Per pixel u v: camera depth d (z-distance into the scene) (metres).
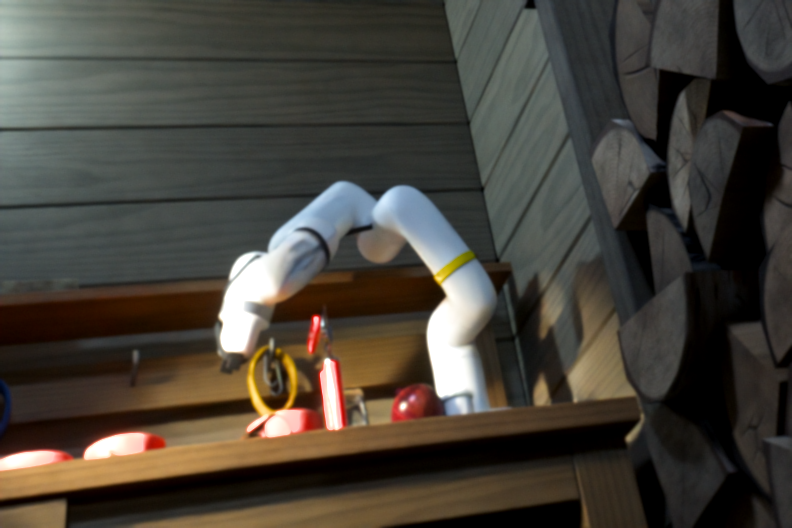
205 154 2.519
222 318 1.999
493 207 2.616
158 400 2.135
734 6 0.882
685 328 0.891
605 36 1.261
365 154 2.642
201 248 2.388
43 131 2.442
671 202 1.004
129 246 2.345
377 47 2.835
